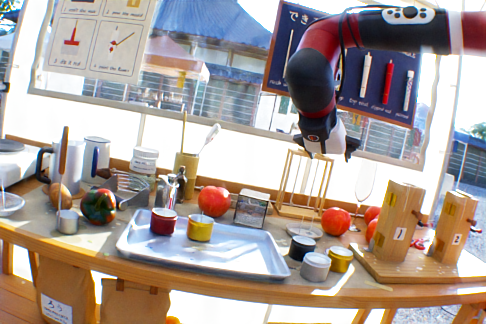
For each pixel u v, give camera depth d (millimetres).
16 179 666
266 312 1281
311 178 1206
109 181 839
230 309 1281
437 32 474
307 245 663
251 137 1171
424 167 1211
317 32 610
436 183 1220
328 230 864
